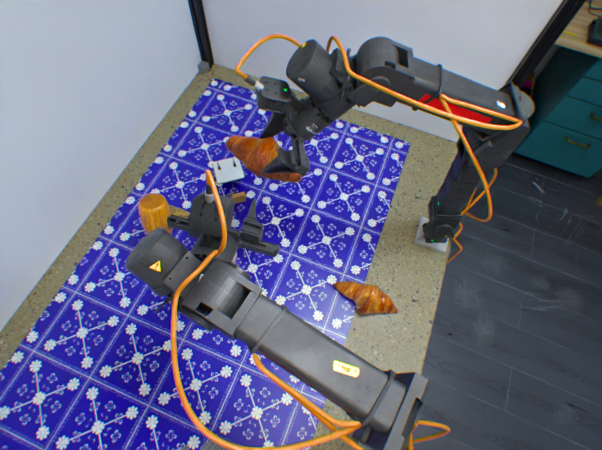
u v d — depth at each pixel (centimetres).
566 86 175.4
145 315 85.6
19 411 75.8
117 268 90.4
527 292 180.7
